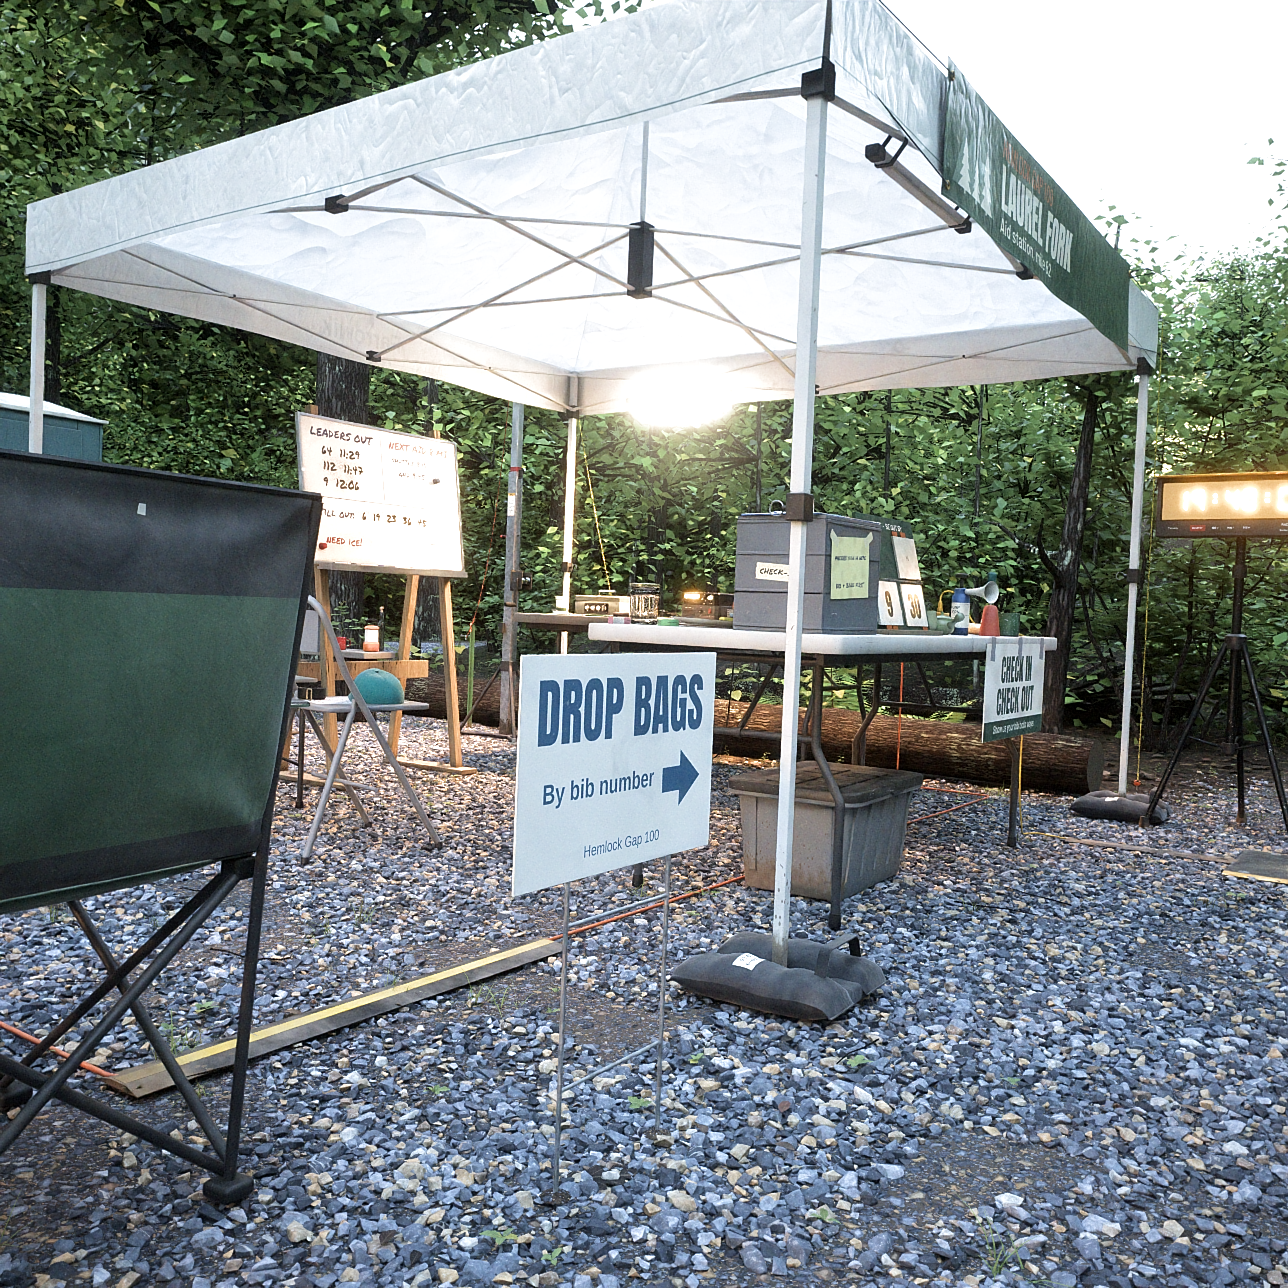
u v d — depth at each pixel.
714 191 4.965
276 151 3.296
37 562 1.148
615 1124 1.780
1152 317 4.747
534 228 5.172
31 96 18.372
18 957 2.464
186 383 31.329
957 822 4.625
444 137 2.920
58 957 2.499
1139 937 2.981
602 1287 1.360
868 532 2.964
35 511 1.147
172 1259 1.380
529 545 12.745
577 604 6.199
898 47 2.600
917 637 3.133
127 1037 2.067
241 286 4.802
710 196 4.997
